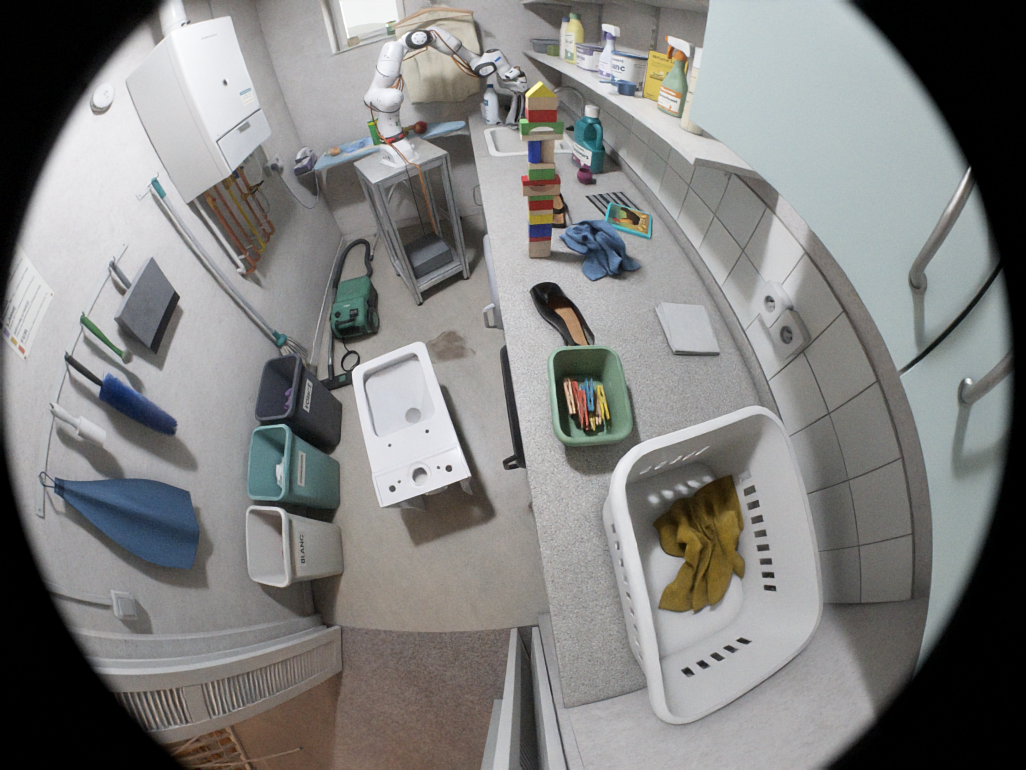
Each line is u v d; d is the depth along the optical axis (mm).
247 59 670
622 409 589
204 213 763
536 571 1270
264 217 1168
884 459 261
